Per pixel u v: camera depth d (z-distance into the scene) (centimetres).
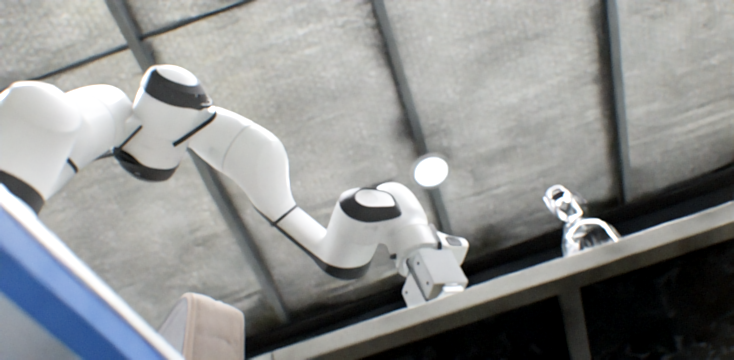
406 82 530.1
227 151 120.1
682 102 603.7
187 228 580.9
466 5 516.9
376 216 114.9
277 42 503.2
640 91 591.9
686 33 565.8
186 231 581.7
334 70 525.5
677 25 560.7
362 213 114.2
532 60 554.4
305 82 525.6
